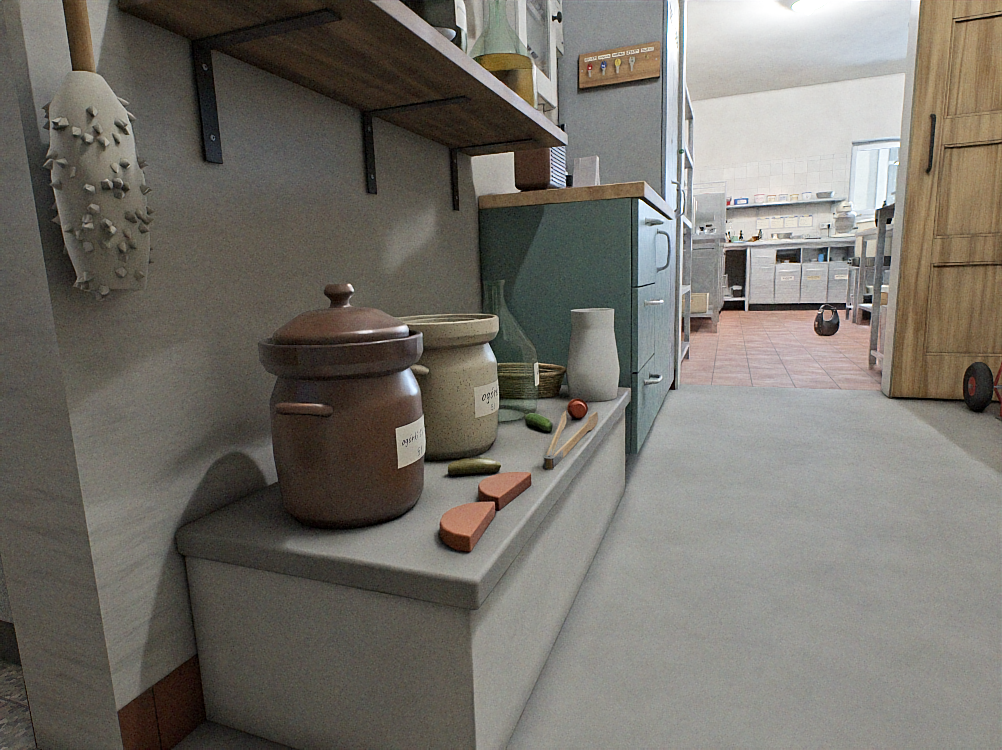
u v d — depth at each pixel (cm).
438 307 152.5
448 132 138.0
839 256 792.1
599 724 82.7
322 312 77.6
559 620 103.4
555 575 100.0
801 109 784.5
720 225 652.2
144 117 74.9
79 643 74.3
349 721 75.6
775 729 80.6
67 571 72.6
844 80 762.0
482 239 175.1
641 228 163.5
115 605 73.2
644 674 92.5
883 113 752.9
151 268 76.5
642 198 160.5
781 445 205.6
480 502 79.9
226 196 87.5
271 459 97.8
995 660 92.7
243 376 91.6
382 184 126.4
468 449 105.4
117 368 72.6
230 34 78.1
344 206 114.2
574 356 148.1
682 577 120.9
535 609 89.7
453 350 102.5
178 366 80.7
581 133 248.1
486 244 174.9
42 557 74.0
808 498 158.8
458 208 160.1
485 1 172.7
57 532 72.0
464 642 66.9
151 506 77.5
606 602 112.8
